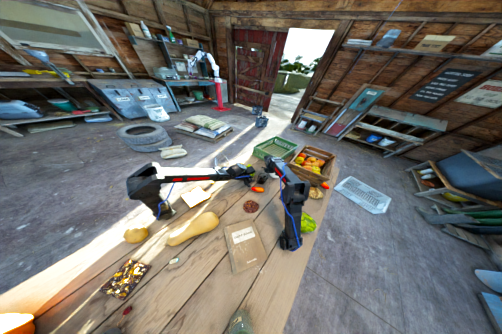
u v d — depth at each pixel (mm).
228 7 2417
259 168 884
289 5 1986
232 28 2697
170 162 1723
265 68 2977
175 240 448
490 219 1331
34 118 1773
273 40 2526
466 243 1356
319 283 942
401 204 1676
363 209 1529
